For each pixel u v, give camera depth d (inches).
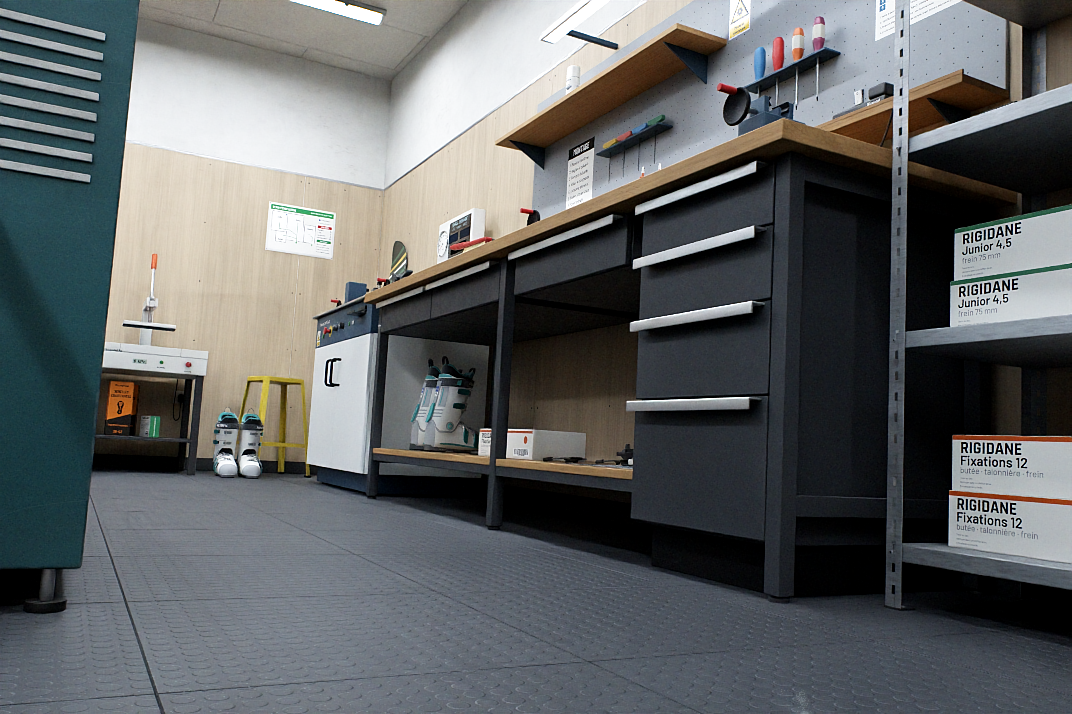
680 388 76.24
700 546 75.55
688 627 53.17
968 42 82.47
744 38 111.45
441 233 186.93
